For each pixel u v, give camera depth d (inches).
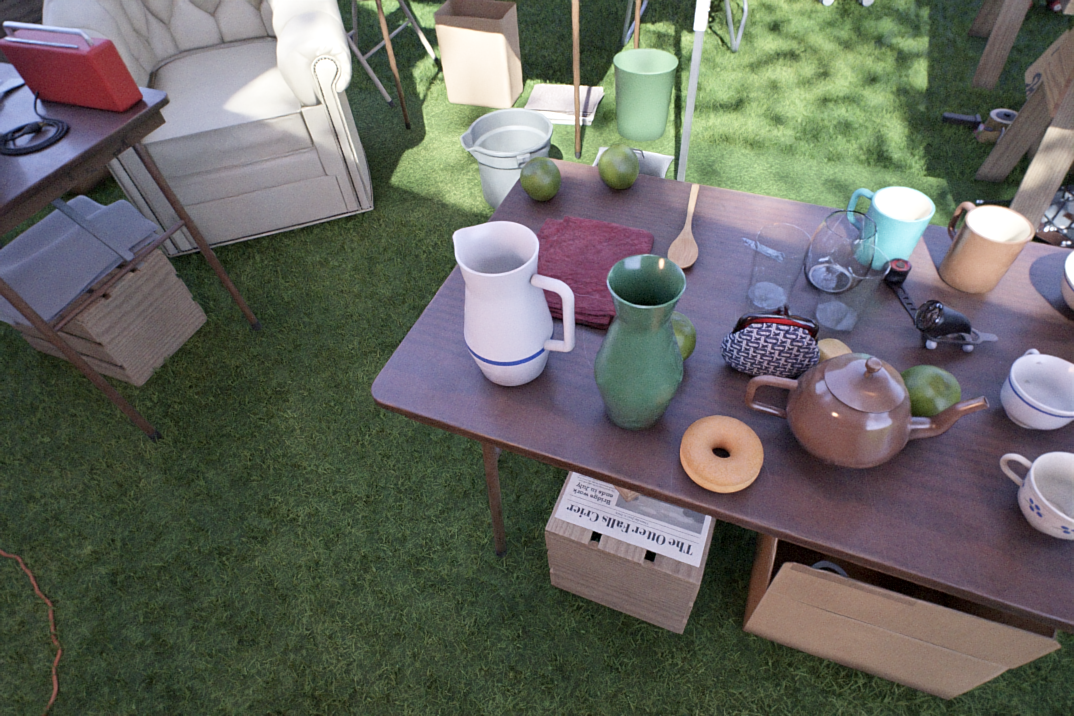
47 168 49.64
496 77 105.30
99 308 65.92
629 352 26.27
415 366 34.03
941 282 35.76
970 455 28.60
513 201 43.17
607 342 27.26
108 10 78.81
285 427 67.48
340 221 90.94
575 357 33.77
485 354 30.39
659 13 129.24
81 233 67.36
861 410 25.48
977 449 28.78
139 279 69.36
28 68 54.37
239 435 67.06
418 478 62.08
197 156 78.96
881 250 35.51
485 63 104.10
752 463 27.27
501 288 27.30
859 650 46.50
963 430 29.46
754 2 131.67
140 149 59.37
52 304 64.10
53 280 64.82
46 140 52.18
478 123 87.75
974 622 37.68
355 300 79.48
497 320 28.75
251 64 85.98
